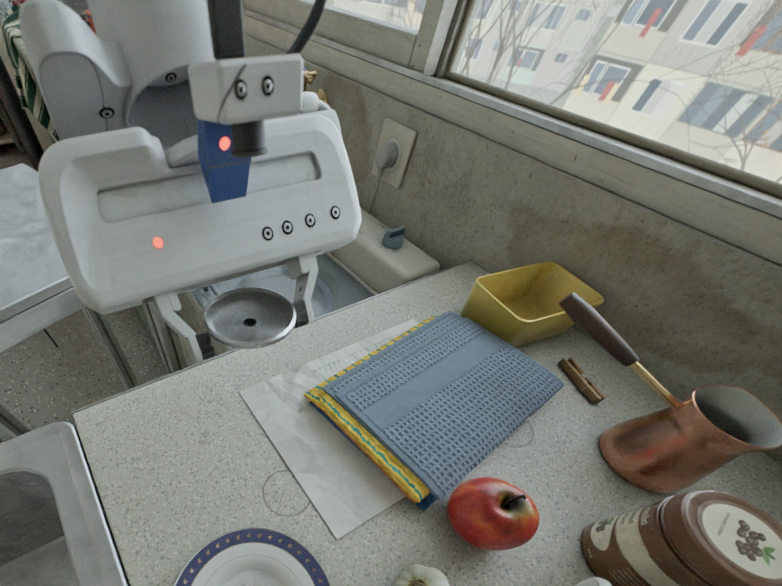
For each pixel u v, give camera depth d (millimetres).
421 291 515
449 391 369
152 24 147
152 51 151
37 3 125
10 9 1359
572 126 436
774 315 335
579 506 334
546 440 375
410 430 339
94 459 342
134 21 148
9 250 494
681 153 377
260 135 138
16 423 921
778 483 356
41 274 466
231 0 111
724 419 317
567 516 327
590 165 406
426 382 375
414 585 261
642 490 346
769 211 317
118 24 150
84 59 137
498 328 423
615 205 397
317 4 144
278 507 322
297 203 207
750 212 326
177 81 203
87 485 327
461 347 407
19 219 542
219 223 193
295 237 212
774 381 352
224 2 111
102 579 284
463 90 484
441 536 312
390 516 321
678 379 413
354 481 338
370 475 342
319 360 426
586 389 408
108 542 299
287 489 332
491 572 297
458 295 513
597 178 405
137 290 187
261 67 116
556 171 430
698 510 240
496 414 354
